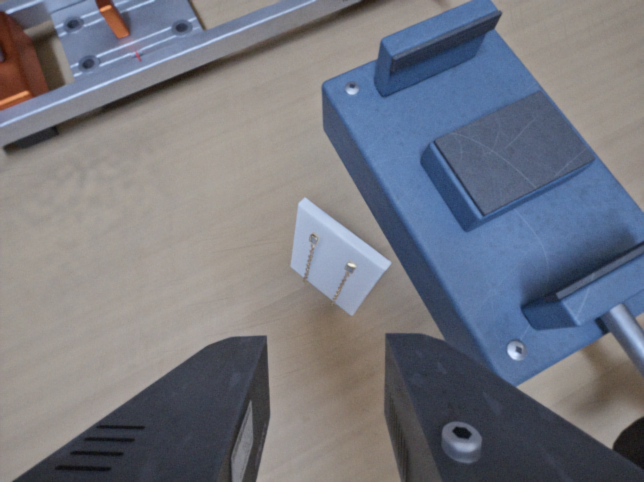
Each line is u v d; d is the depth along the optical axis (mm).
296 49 294
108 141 271
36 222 254
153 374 224
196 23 268
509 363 176
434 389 75
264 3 308
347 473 208
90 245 249
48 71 290
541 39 294
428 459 60
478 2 194
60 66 291
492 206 173
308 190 258
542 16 301
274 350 228
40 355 228
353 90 219
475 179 177
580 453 58
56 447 214
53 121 248
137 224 253
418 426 66
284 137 271
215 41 252
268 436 214
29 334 232
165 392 75
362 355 226
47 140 272
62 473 55
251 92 282
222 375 81
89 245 249
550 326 164
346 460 210
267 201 256
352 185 259
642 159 263
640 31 295
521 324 181
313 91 282
